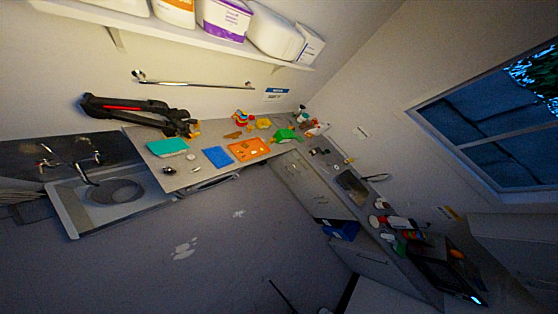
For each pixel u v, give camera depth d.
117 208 1.160
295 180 1.778
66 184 1.022
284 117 1.604
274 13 0.555
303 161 1.493
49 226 0.998
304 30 0.643
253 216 1.677
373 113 1.299
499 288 1.147
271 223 1.731
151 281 1.075
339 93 1.419
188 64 0.646
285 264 1.560
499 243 0.906
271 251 1.565
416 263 1.271
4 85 0.448
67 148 0.774
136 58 0.537
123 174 1.262
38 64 0.439
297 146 1.431
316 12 0.689
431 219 1.394
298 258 1.658
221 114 1.133
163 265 1.146
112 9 0.325
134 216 1.056
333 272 1.761
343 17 0.787
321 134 1.784
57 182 0.973
